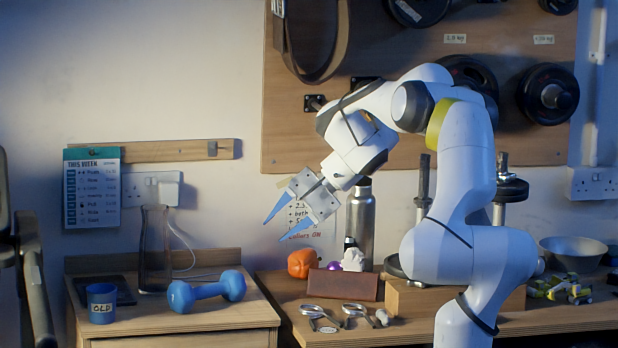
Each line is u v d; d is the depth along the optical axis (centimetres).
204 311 314.8
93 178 332.8
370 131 308.2
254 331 312.9
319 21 338.8
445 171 260.5
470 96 273.1
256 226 352.3
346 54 330.8
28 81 324.0
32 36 321.0
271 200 351.3
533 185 371.5
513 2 352.0
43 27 321.1
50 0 319.6
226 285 319.1
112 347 304.1
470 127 261.1
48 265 339.3
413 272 255.9
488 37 353.0
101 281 328.8
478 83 356.0
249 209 350.4
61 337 345.9
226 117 341.3
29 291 270.9
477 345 259.9
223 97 339.5
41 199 333.8
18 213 299.3
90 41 325.6
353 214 342.2
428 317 323.3
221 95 339.2
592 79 367.1
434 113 265.7
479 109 263.6
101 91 330.1
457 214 256.4
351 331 312.5
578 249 370.8
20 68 322.5
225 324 309.0
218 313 314.0
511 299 328.3
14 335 342.1
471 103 263.9
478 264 254.7
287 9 324.2
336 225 358.6
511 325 320.4
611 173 372.7
